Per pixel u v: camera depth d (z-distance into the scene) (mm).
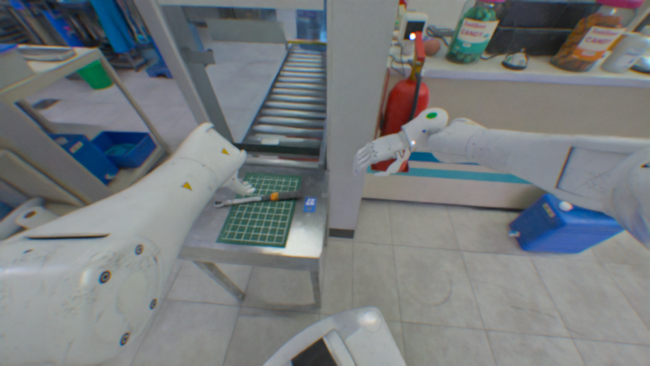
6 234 1143
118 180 1551
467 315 1113
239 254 618
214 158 366
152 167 1756
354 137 799
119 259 163
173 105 2354
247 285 1194
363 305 1137
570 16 838
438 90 927
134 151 1576
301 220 748
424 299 1158
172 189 261
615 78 812
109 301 154
